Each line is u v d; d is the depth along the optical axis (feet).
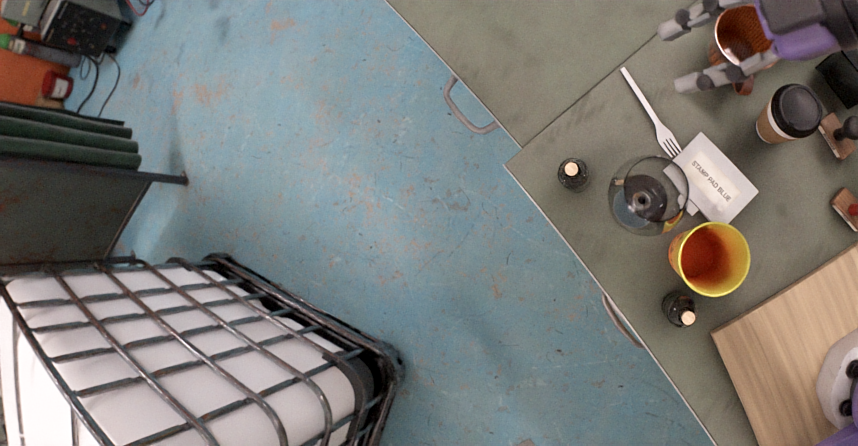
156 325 4.044
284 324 5.092
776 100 1.300
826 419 1.410
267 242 6.526
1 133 4.181
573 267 4.892
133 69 8.239
